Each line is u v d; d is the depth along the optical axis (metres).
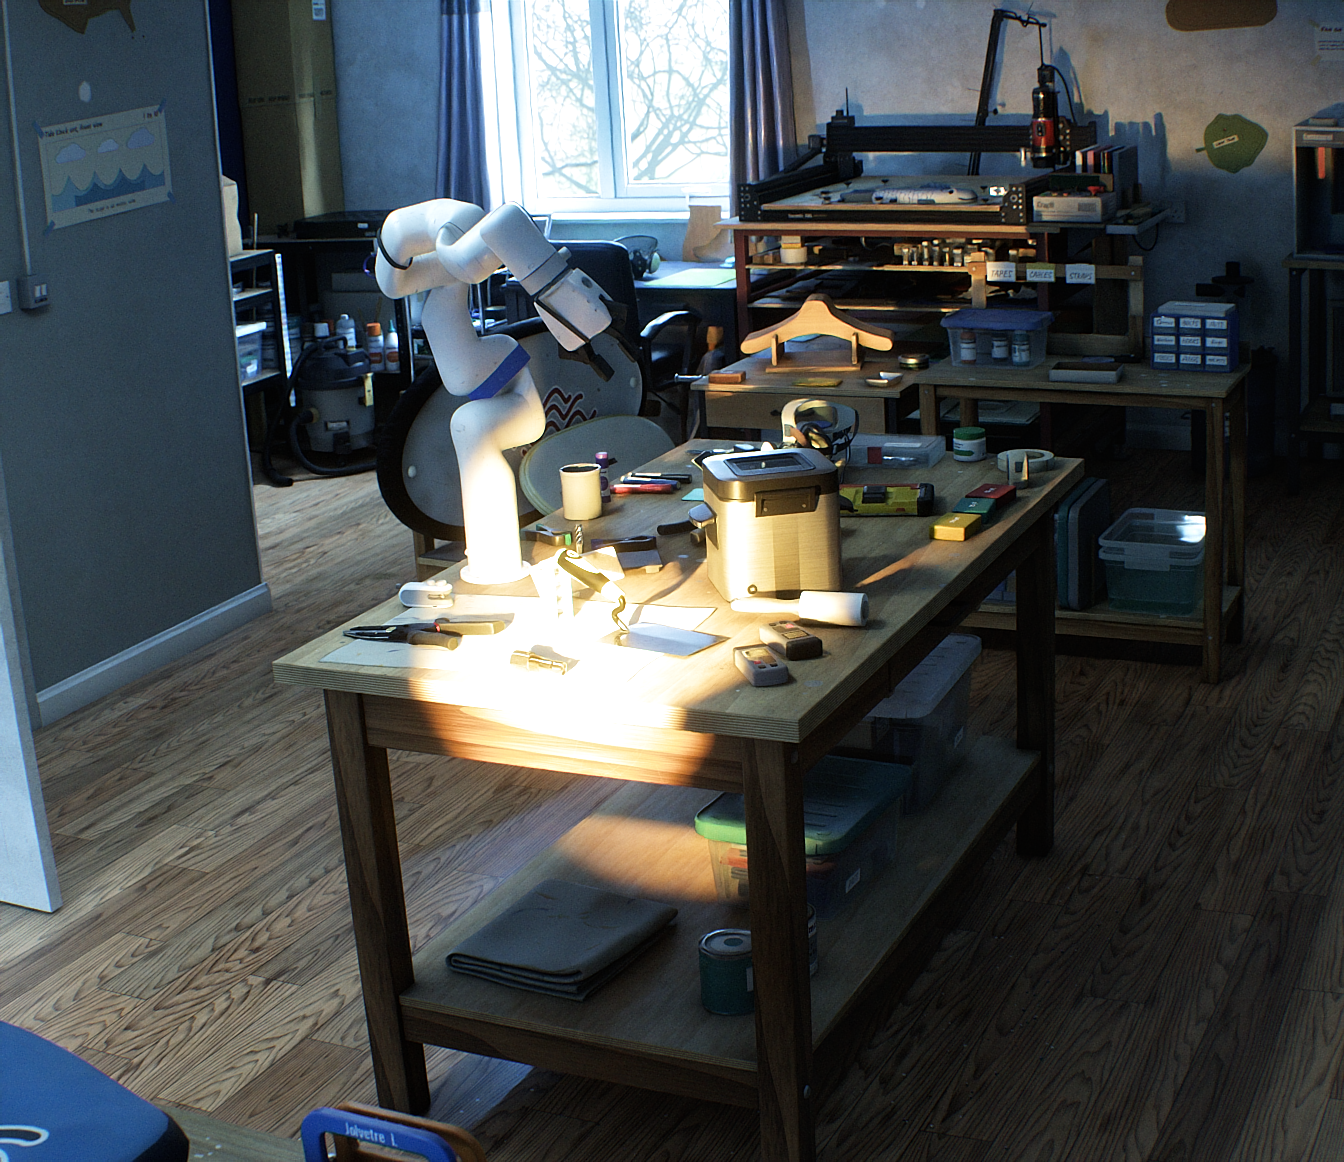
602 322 3.123
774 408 5.641
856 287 7.249
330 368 8.315
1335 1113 3.270
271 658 6.019
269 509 7.803
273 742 5.330
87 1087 1.834
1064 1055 3.552
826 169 7.618
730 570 3.350
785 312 8.103
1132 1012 3.682
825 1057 3.232
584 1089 3.550
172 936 4.217
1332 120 6.829
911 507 3.835
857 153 8.137
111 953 4.145
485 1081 3.592
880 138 7.671
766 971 3.054
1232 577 5.596
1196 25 7.397
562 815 4.763
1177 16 7.418
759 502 3.300
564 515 3.969
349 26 8.957
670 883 3.785
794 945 3.030
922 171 8.044
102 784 5.089
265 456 8.424
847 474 4.184
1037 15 7.652
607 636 3.232
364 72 8.993
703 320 7.784
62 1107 1.798
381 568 6.900
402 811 4.834
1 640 4.146
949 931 4.065
